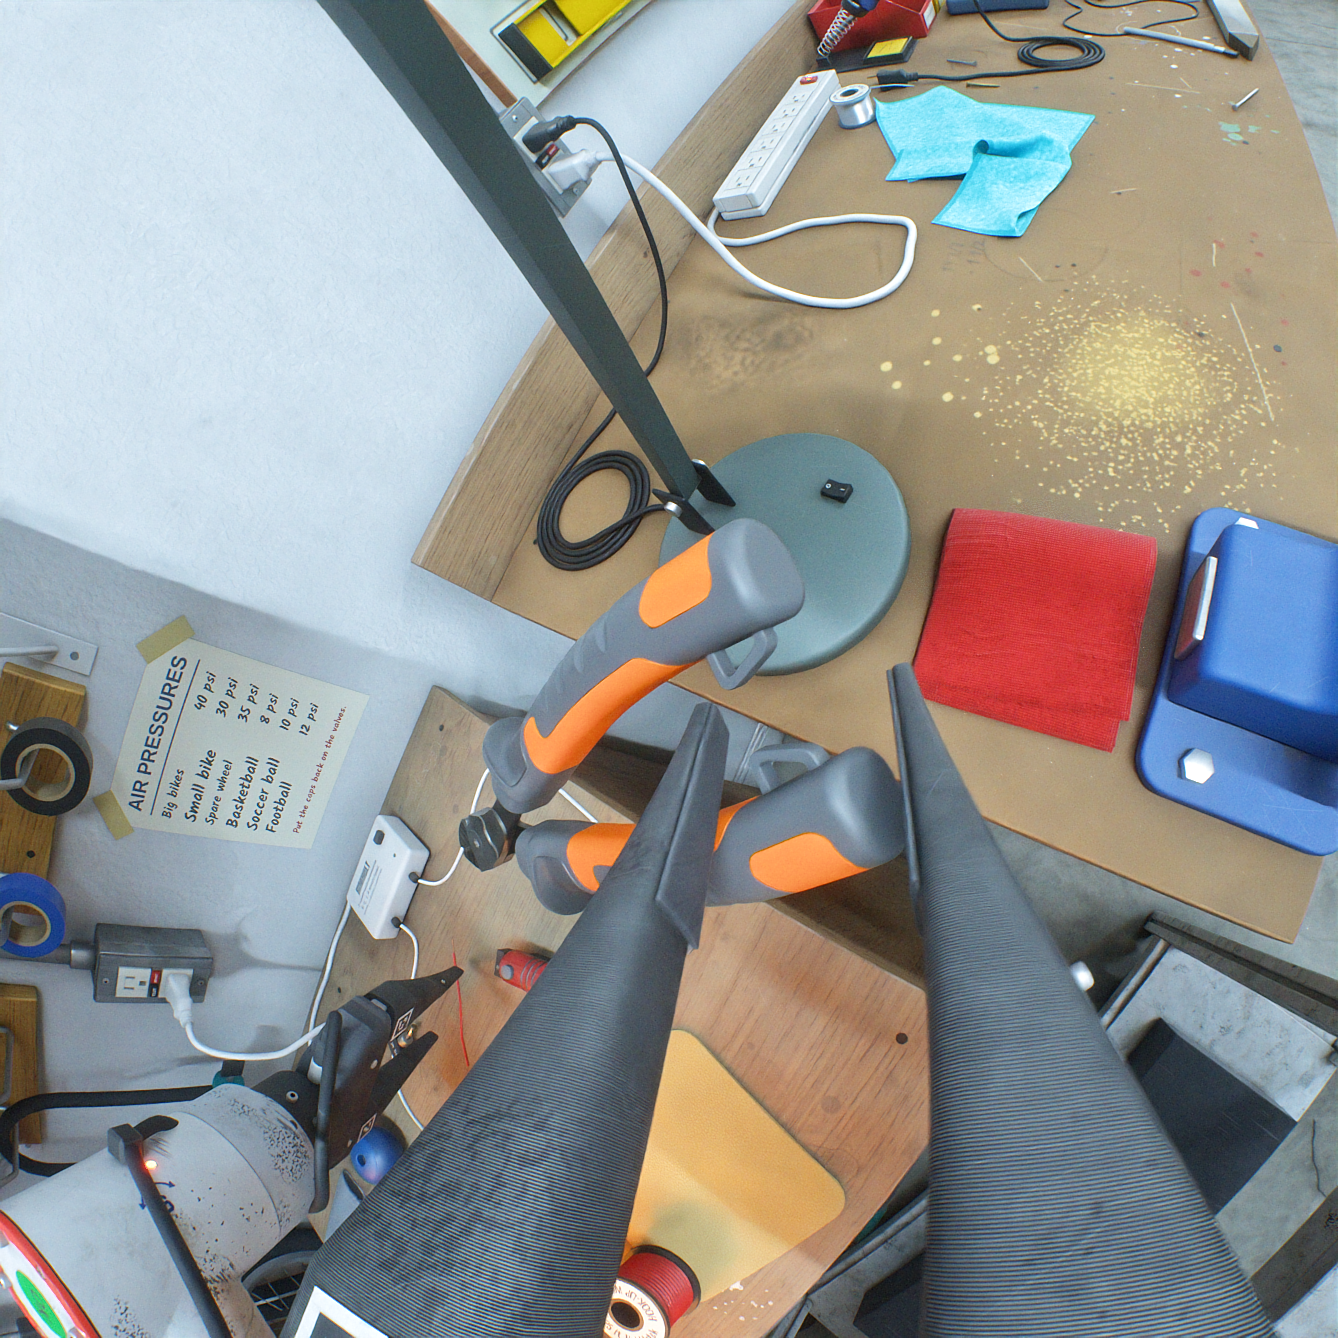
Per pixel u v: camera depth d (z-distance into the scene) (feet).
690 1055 1.022
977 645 0.986
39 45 0.380
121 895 1.132
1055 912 2.911
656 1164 0.967
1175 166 0.958
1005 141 1.150
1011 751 0.918
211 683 1.247
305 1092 0.713
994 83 1.378
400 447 1.474
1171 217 0.950
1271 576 0.569
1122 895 2.725
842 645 1.102
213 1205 0.417
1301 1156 1.460
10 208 0.524
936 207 1.348
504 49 1.115
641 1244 0.907
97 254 0.719
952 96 1.414
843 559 1.124
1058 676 0.893
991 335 1.155
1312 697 0.497
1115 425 0.953
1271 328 0.777
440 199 1.264
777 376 1.451
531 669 2.141
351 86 0.942
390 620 1.627
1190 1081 1.671
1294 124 0.731
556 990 0.211
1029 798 0.878
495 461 1.608
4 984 0.837
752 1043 0.981
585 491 1.695
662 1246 0.886
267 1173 0.519
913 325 1.277
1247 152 0.829
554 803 1.402
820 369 1.385
